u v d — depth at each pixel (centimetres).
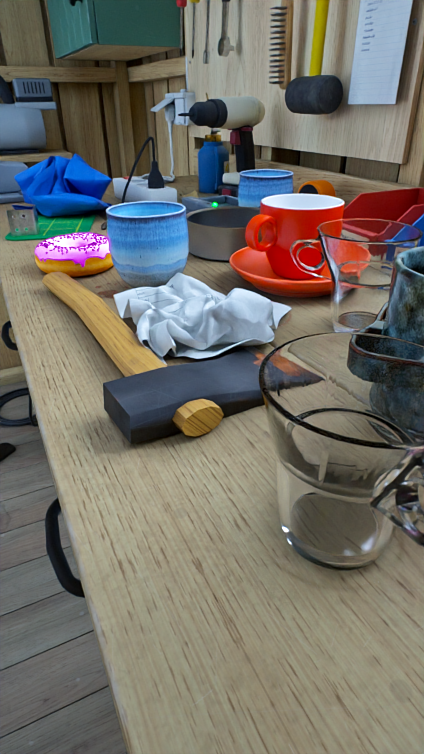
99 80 173.2
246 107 91.7
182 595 20.6
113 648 18.7
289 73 87.1
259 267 57.5
